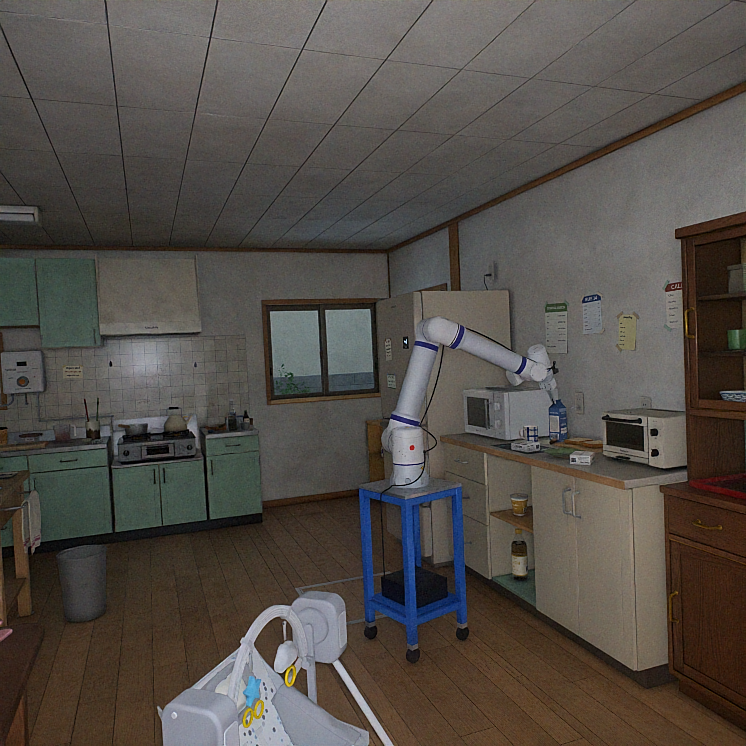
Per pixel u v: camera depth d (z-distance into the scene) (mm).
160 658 3053
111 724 2512
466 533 3851
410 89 2492
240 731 1786
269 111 2648
